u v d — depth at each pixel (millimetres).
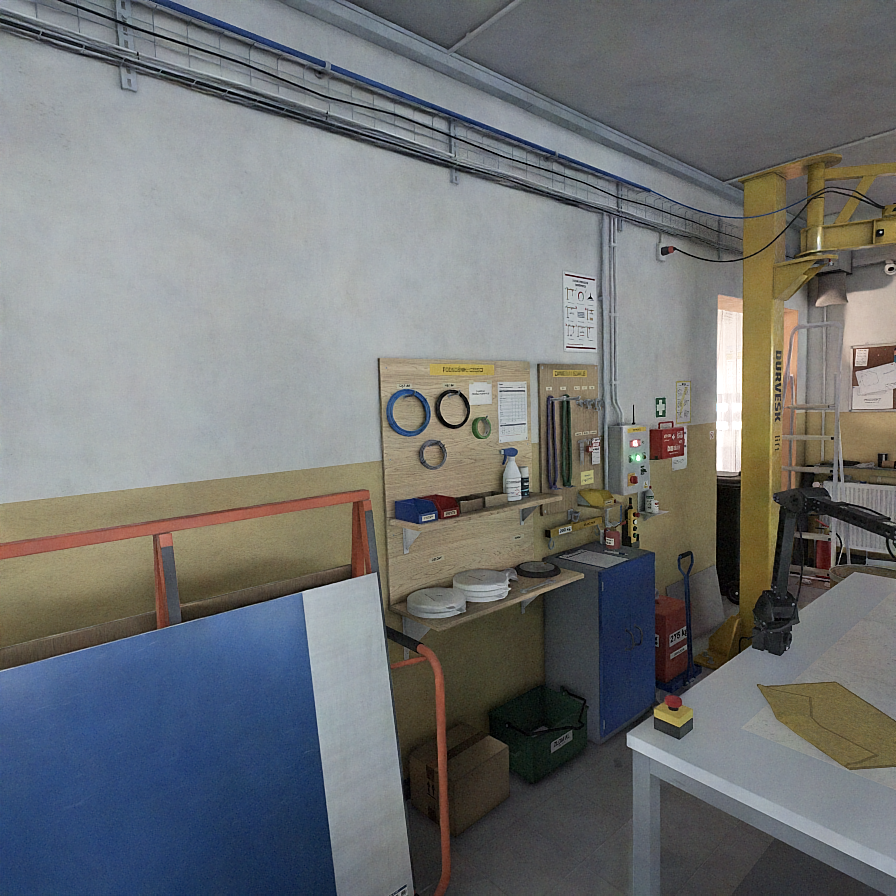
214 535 1962
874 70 2725
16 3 1556
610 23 2310
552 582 2661
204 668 1422
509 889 2071
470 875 2138
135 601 1812
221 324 1946
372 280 2324
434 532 2574
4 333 1571
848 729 1411
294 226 2099
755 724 1450
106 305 1725
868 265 5086
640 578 3038
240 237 1974
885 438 5098
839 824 1111
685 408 4025
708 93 2882
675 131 3290
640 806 1432
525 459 2946
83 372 1694
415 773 2481
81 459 1701
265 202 2025
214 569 1967
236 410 1991
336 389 2240
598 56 2533
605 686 2870
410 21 2255
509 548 2898
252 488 2041
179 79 1781
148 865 1311
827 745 1346
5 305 1570
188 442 1894
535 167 2875
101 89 1692
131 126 1746
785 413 5471
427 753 2495
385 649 1761
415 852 2256
